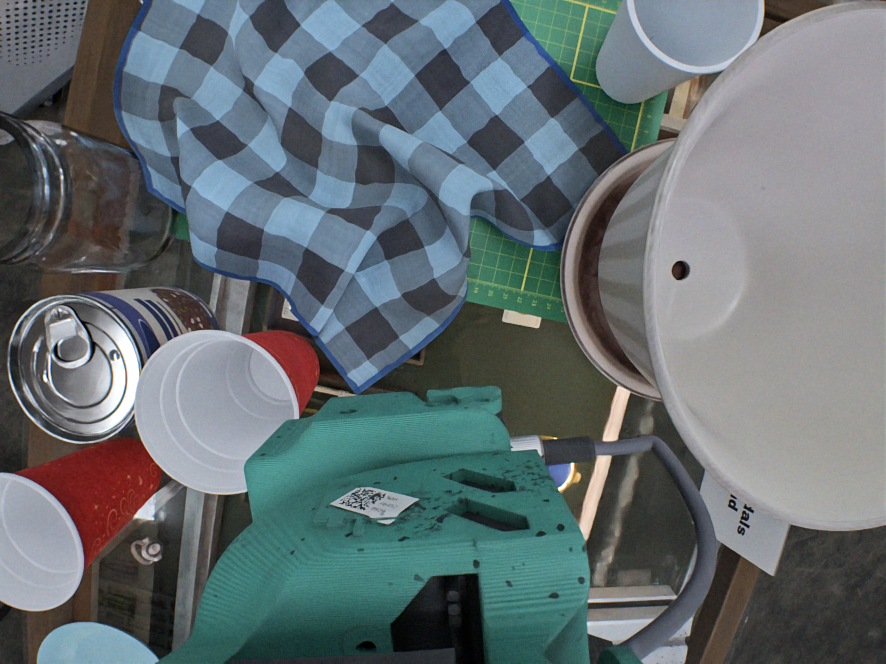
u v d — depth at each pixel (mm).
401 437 114
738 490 164
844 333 251
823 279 269
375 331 328
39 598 241
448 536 77
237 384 311
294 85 288
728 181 285
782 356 276
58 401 236
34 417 232
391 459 115
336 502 89
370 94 305
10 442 1268
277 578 75
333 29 299
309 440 114
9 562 249
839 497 179
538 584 71
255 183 289
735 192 291
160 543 344
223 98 303
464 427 114
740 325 309
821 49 159
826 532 1369
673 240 307
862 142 211
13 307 1219
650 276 152
